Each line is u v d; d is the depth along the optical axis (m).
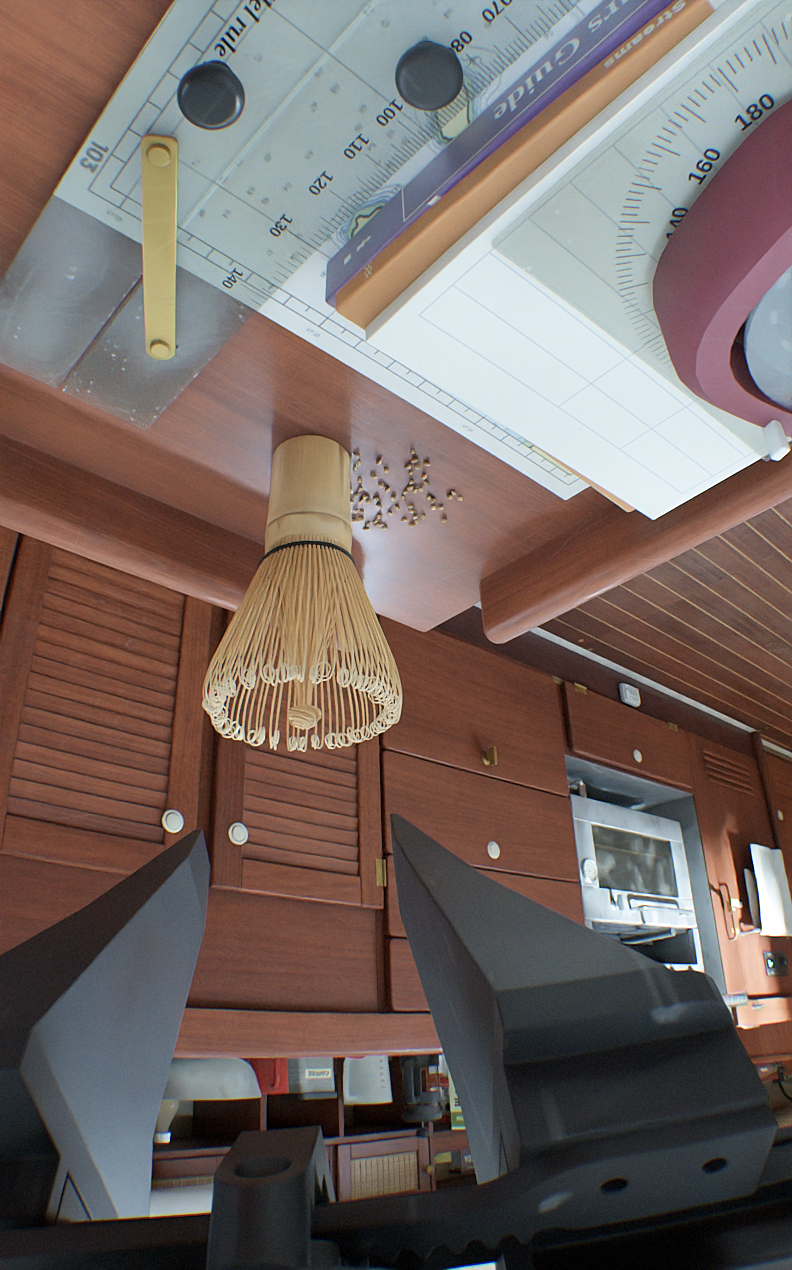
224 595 0.326
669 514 0.313
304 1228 0.072
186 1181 1.384
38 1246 0.078
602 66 0.159
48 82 0.174
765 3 0.139
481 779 1.636
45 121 0.182
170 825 1.126
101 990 0.108
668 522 0.312
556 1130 0.083
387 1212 0.082
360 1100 1.976
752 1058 2.341
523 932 0.110
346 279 0.211
